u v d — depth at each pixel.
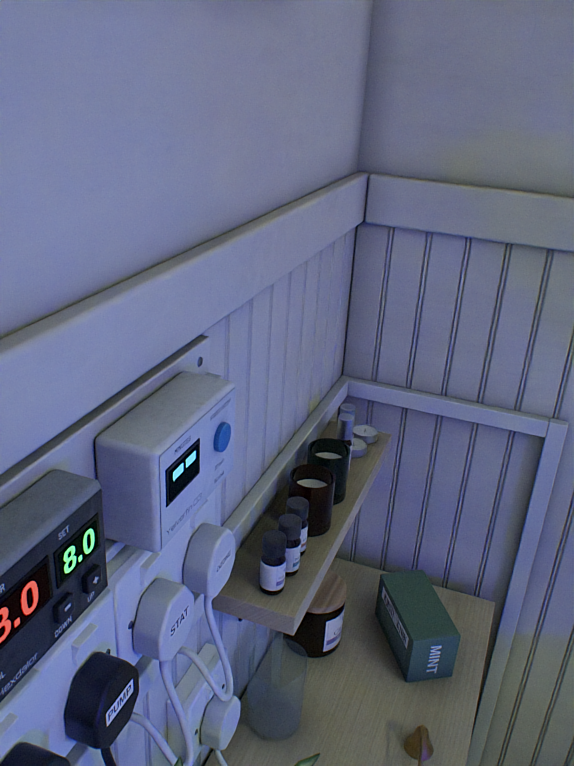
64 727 0.432
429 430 1.068
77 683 0.427
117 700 0.437
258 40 0.600
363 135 0.948
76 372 0.417
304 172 0.773
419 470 1.099
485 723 1.221
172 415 0.476
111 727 0.438
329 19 0.750
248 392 0.728
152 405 0.487
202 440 0.492
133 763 0.639
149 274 0.491
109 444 0.442
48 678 0.404
